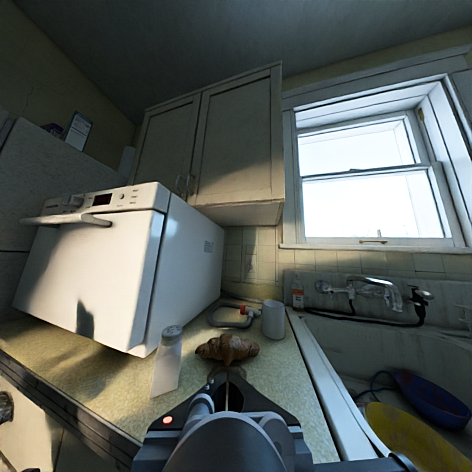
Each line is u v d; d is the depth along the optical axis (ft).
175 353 0.718
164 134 2.272
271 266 2.345
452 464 0.673
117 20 2.458
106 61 3.033
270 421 0.165
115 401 0.618
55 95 2.814
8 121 1.244
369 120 2.819
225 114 1.951
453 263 1.688
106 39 2.699
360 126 2.928
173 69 3.136
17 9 2.299
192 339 1.129
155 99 3.789
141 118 4.357
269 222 2.301
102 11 2.359
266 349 1.051
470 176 1.868
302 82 2.997
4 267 1.226
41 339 1.002
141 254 0.848
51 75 2.745
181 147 2.075
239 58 2.902
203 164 1.868
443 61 2.172
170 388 0.682
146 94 3.674
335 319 1.635
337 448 0.500
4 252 1.227
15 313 1.283
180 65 3.062
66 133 1.891
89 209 1.103
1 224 1.209
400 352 1.350
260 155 1.630
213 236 1.945
